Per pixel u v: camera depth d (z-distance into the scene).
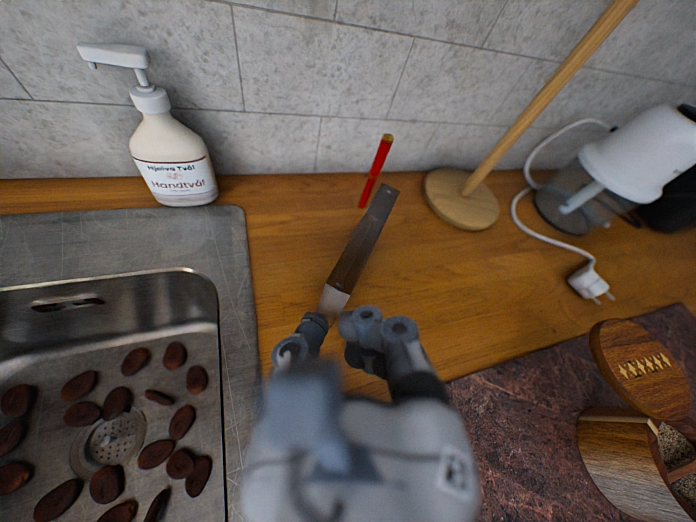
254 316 0.286
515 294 0.388
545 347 0.351
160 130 0.263
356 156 0.422
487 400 0.293
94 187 0.328
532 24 0.315
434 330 0.328
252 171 0.393
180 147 0.278
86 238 0.290
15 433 0.304
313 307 0.309
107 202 0.321
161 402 0.339
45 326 0.314
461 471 0.100
